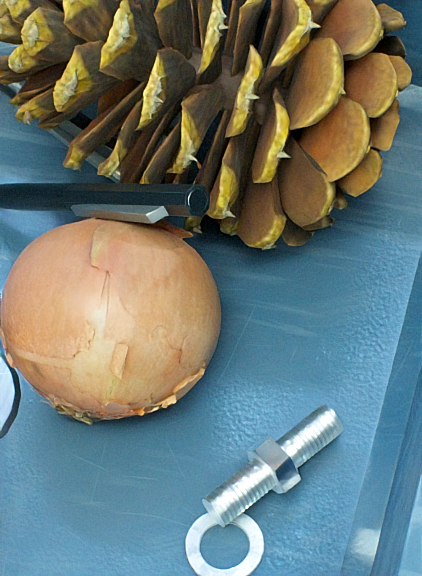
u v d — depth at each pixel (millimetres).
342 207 591
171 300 536
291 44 539
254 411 584
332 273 611
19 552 563
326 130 555
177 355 540
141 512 567
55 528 566
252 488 554
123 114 587
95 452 580
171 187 538
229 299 608
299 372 591
